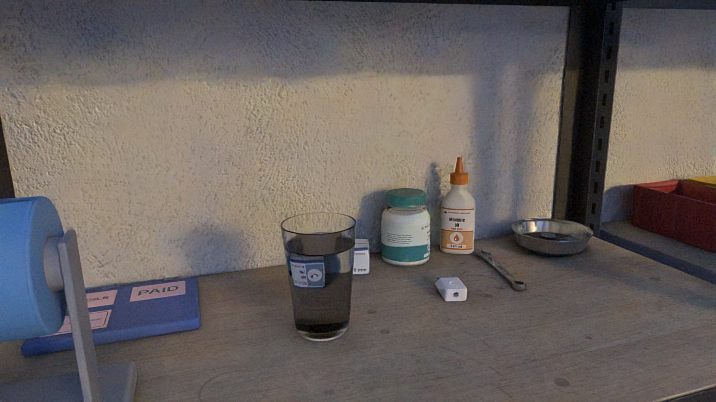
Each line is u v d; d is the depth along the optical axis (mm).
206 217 719
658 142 946
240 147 712
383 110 765
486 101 815
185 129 684
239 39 679
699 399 451
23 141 628
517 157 858
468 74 795
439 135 803
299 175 747
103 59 635
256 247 752
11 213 331
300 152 740
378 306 621
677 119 948
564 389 454
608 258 761
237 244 742
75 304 360
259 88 702
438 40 766
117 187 674
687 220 807
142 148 673
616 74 875
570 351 515
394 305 623
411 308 614
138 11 635
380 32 736
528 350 518
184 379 480
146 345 542
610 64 838
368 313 603
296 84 716
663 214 848
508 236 869
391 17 736
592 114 842
